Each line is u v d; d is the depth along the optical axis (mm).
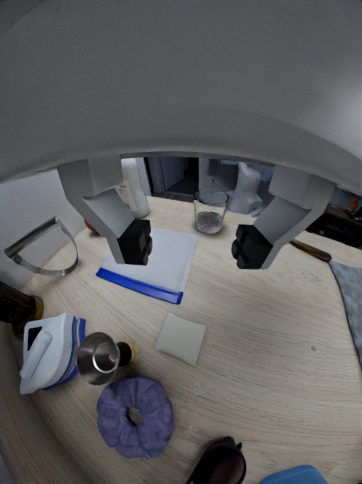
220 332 161
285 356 117
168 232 330
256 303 184
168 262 256
